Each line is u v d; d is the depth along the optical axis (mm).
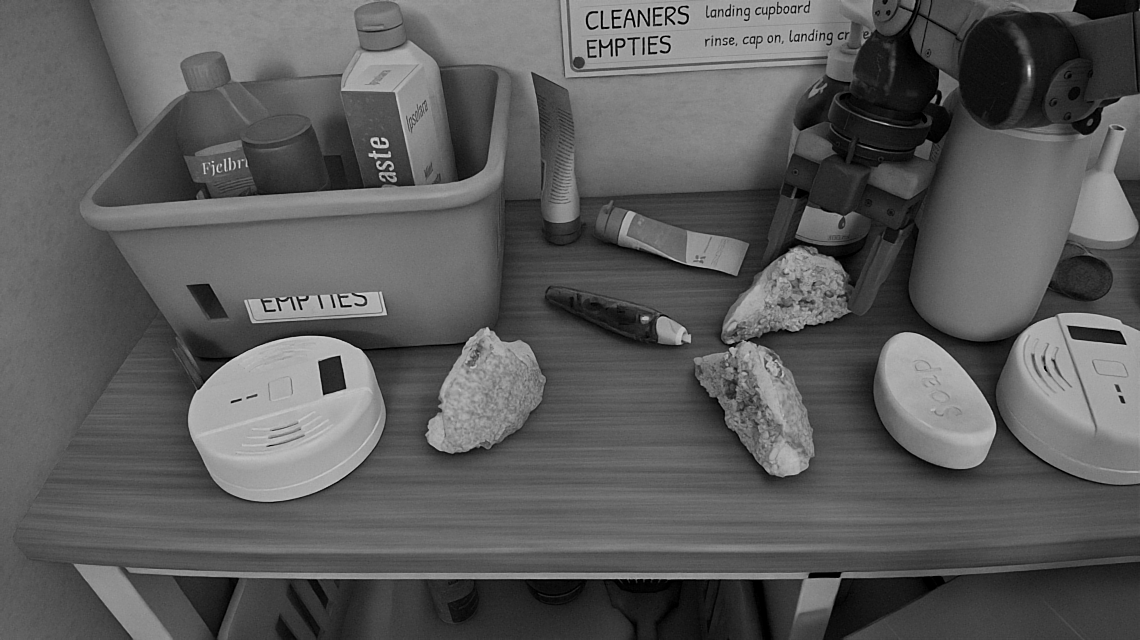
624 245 604
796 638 477
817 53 598
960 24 361
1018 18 317
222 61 502
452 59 617
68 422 569
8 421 504
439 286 488
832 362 491
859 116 431
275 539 412
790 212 503
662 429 455
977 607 424
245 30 609
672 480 424
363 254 469
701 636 728
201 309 499
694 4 579
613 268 592
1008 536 379
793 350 502
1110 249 566
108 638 597
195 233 456
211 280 482
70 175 578
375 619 768
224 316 571
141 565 425
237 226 453
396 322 509
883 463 424
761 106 630
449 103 597
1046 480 404
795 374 484
